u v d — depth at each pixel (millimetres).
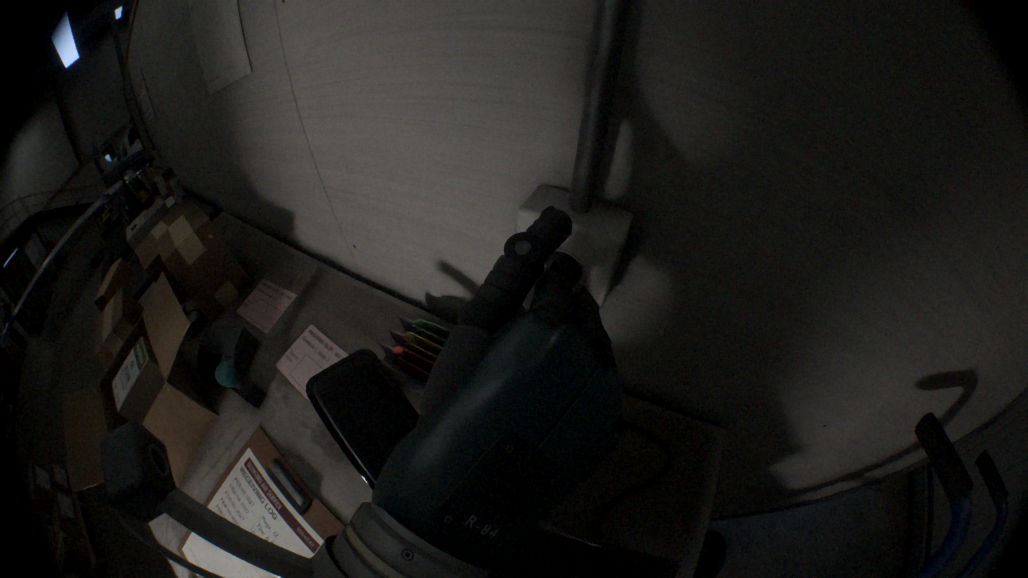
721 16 102
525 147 230
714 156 171
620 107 177
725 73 127
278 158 379
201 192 778
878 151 95
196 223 357
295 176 397
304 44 203
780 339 247
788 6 73
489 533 85
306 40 198
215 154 479
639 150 194
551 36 155
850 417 258
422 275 443
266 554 53
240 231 630
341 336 453
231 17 168
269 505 269
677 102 157
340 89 242
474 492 85
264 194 497
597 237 212
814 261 178
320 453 335
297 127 309
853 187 124
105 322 273
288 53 215
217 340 365
